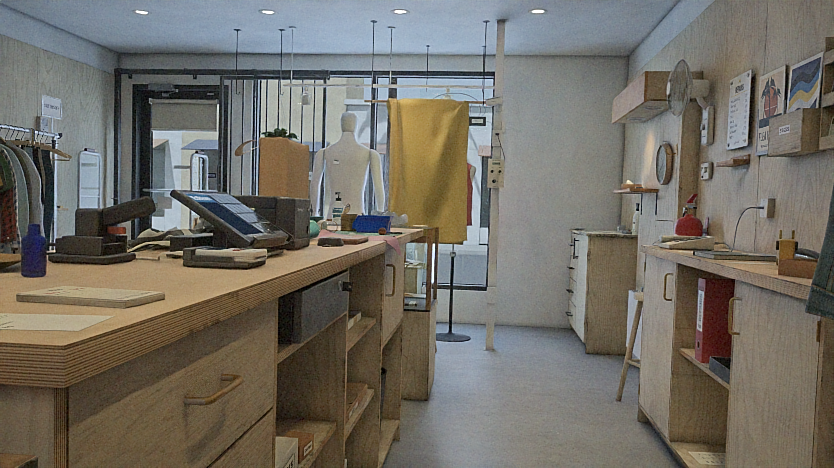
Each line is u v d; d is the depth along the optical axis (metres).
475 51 5.719
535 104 5.819
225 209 1.406
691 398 2.735
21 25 4.922
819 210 2.315
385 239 2.288
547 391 3.807
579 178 5.806
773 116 2.700
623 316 4.805
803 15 2.486
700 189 3.627
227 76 5.922
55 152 4.686
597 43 5.319
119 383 0.653
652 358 3.067
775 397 1.768
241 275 1.073
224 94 6.124
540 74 5.803
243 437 1.001
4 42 4.745
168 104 6.283
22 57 4.932
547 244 5.862
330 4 4.494
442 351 4.777
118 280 0.960
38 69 5.110
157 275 1.037
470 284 6.040
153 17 4.949
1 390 0.558
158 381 0.732
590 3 4.301
